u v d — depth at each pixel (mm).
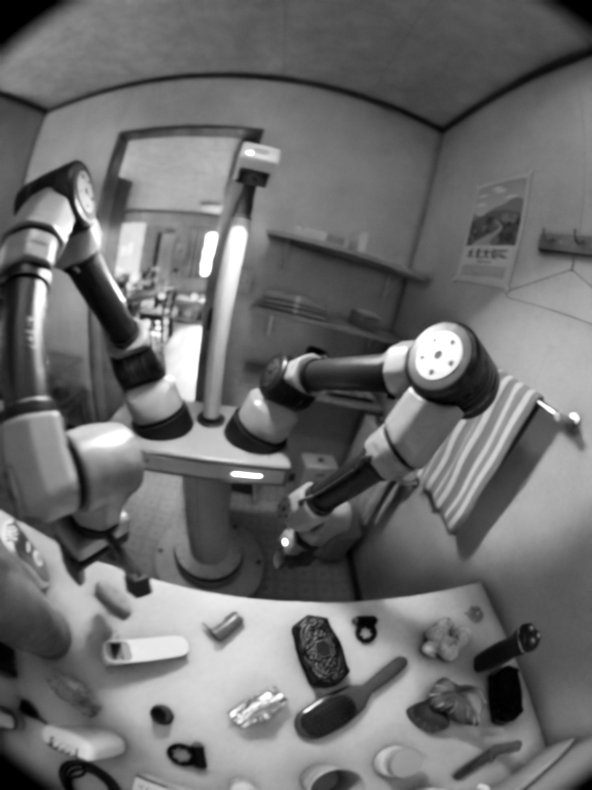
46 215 145
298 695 252
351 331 1118
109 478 198
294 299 1074
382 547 1043
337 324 1132
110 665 196
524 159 431
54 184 155
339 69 591
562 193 341
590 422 334
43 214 141
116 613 281
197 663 263
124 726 114
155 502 1331
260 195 1043
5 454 116
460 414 319
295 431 1649
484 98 474
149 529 1165
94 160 769
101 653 206
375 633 368
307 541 518
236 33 343
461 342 289
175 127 787
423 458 332
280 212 1092
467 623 392
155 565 967
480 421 564
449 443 669
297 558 532
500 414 519
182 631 305
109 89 509
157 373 611
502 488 542
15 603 108
